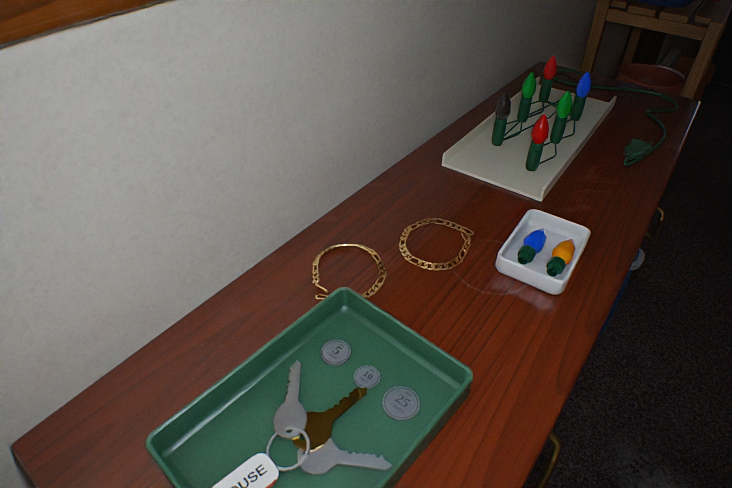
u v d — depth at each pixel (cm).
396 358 32.3
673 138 57.6
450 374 30.7
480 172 50.6
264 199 40.4
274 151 39.0
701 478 98.9
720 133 226.5
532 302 36.6
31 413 30.0
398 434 28.0
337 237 43.0
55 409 31.5
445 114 62.1
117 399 30.3
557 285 36.1
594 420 110.9
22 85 22.2
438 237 42.9
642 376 120.0
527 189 48.1
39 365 29.2
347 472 26.3
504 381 31.2
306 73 38.2
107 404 30.0
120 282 31.9
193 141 32.1
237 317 35.7
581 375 120.8
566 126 59.1
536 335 34.1
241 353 33.2
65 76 23.7
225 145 34.5
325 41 38.4
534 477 100.9
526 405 29.8
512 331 34.4
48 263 27.1
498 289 37.7
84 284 29.6
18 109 22.5
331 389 30.4
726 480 98.2
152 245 32.8
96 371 33.2
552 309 36.0
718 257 155.2
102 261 30.1
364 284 38.3
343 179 49.0
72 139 25.4
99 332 32.0
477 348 33.3
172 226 33.6
